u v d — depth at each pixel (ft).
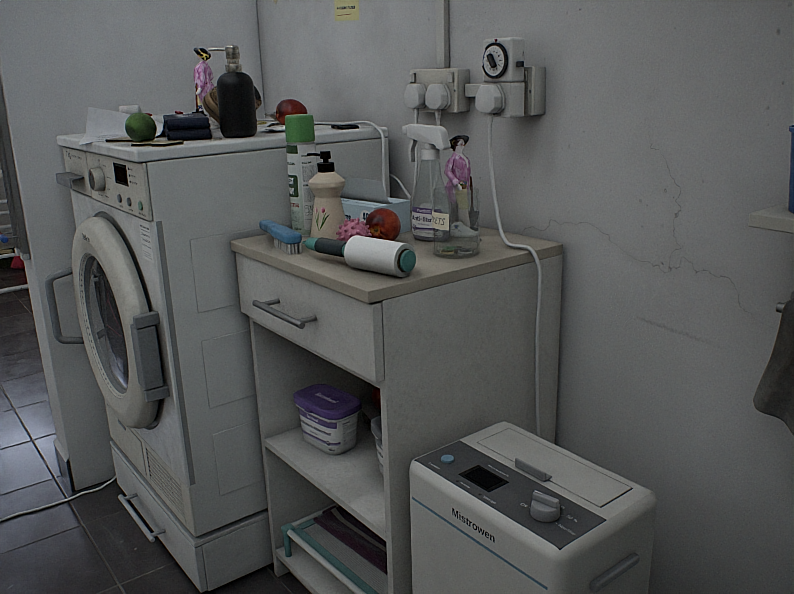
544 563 3.036
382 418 3.804
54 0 5.684
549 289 4.357
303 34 6.217
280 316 4.058
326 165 4.271
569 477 3.519
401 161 5.497
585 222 4.236
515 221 4.683
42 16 5.657
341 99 5.961
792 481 3.527
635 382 4.180
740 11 3.270
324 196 4.294
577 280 4.373
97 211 5.356
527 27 4.278
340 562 4.868
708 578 4.036
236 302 4.888
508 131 4.571
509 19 4.374
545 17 4.158
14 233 6.154
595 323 4.329
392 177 5.499
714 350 3.734
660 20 3.596
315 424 4.885
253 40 6.793
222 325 4.867
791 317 3.131
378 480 4.560
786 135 3.224
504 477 3.545
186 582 5.426
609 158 4.012
